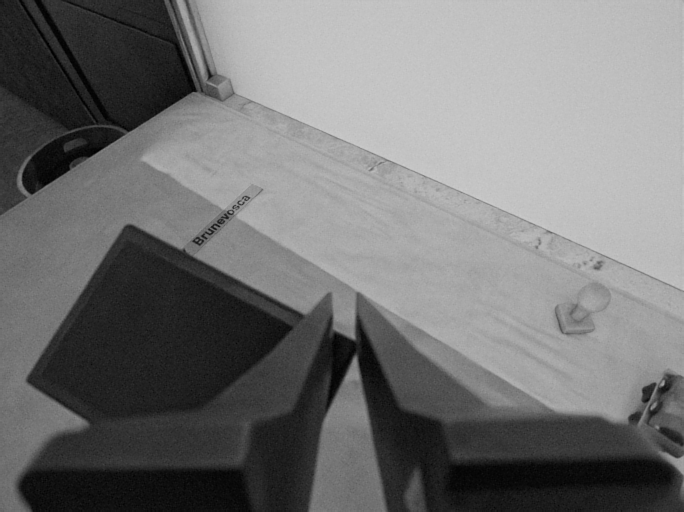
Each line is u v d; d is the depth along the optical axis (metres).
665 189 0.342
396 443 0.076
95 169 0.542
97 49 1.203
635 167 0.345
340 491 0.307
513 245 0.439
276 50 0.514
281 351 0.090
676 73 0.283
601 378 0.350
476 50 0.360
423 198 0.486
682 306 0.388
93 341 0.123
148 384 0.119
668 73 0.285
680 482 0.261
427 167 0.496
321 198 0.492
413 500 0.066
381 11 0.389
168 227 0.474
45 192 0.520
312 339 0.095
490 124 0.403
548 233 0.448
